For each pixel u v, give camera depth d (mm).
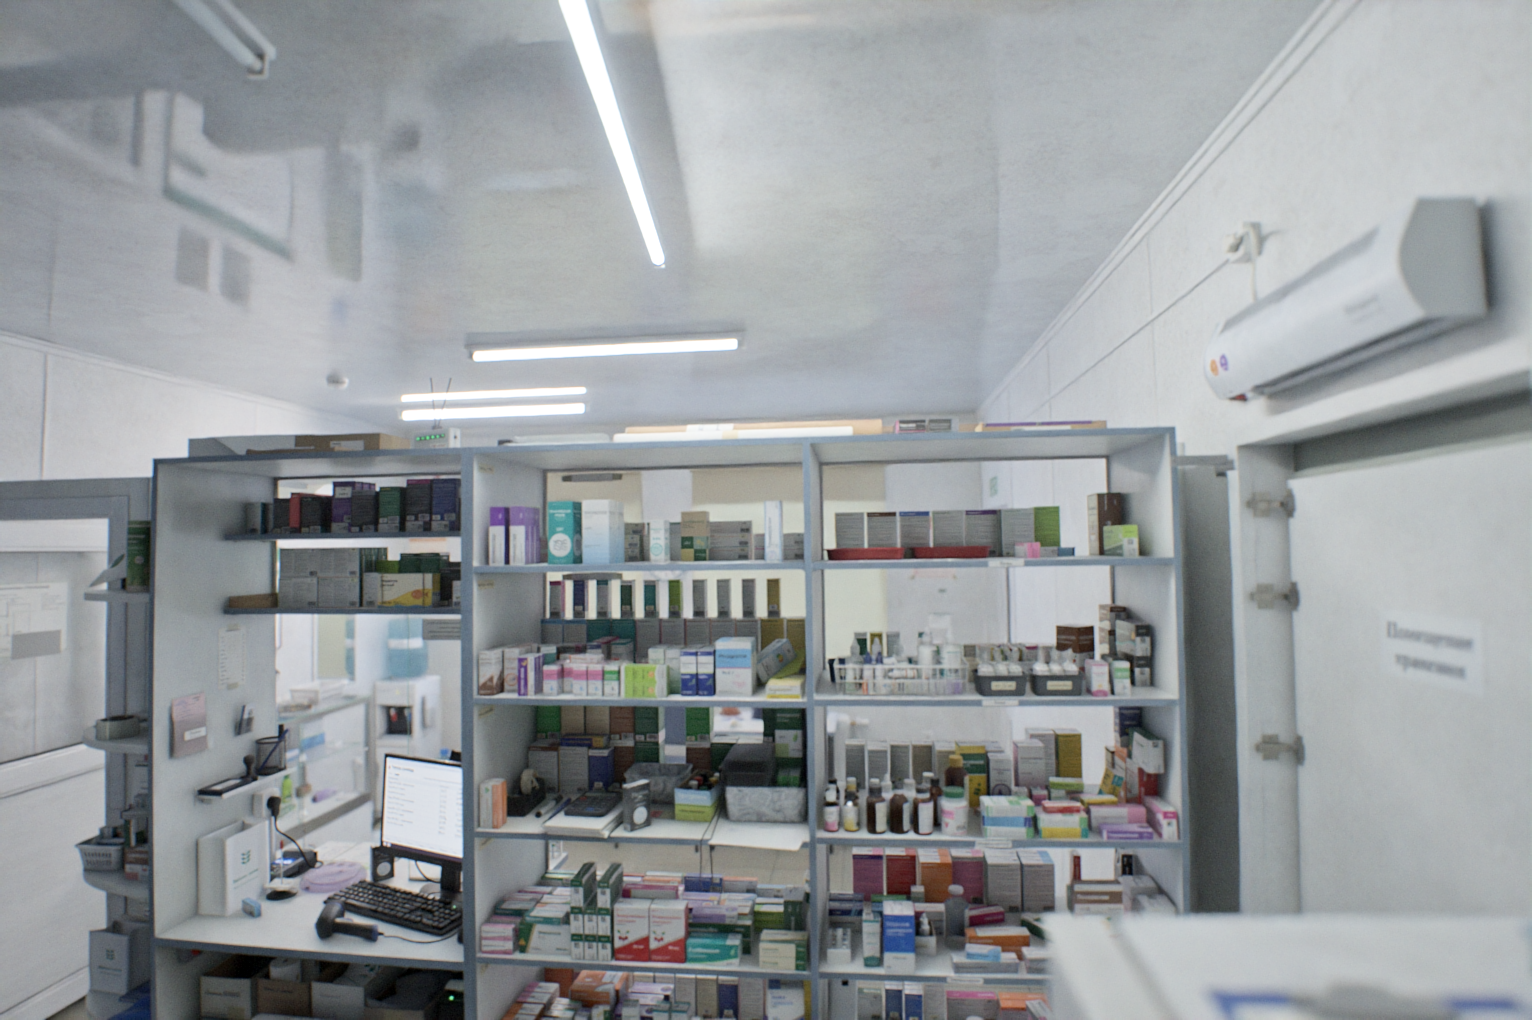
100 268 2406
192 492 2078
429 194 1981
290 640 4674
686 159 1834
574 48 1408
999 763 1915
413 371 3947
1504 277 959
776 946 1749
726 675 1818
